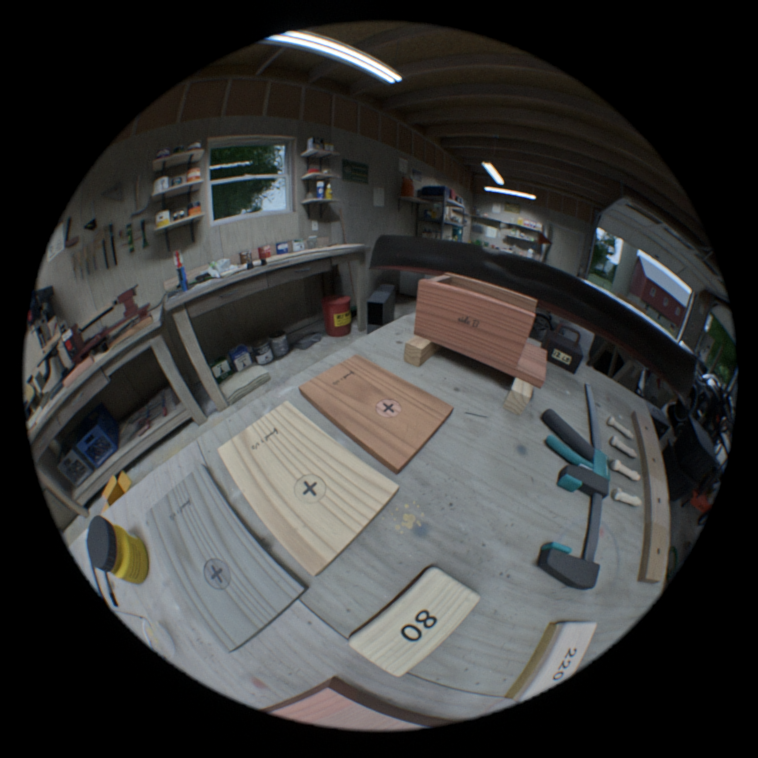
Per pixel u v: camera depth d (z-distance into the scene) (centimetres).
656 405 124.2
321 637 9.6
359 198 208.0
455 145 231.9
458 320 37.5
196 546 13.4
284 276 136.9
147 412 101.0
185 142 43.9
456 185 345.9
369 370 40.1
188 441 111.0
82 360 40.0
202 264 122.3
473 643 8.2
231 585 11.3
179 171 59.6
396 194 246.0
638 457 21.0
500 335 33.5
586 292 103.8
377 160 189.6
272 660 5.6
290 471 23.8
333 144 129.7
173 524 14.3
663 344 65.9
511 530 18.7
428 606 11.3
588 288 104.1
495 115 103.4
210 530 15.7
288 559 16.6
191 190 78.1
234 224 126.3
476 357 38.7
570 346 43.1
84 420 51.2
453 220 313.9
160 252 87.0
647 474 16.2
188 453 25.0
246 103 50.2
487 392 38.5
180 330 92.0
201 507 17.6
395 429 29.7
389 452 26.7
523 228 394.7
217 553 13.7
